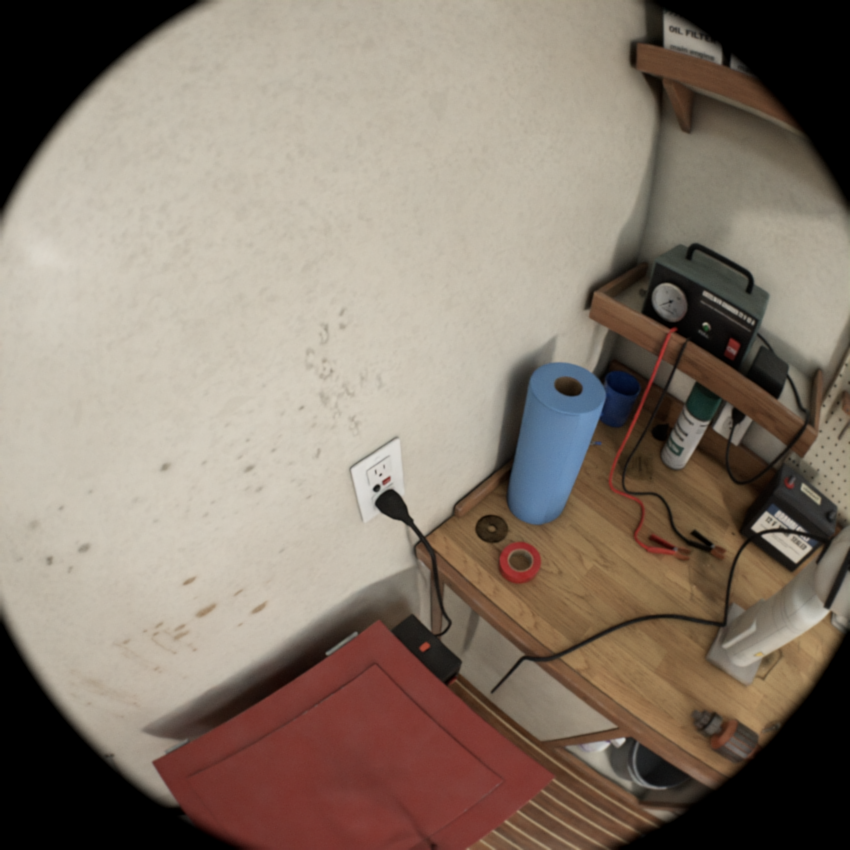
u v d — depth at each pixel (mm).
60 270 168
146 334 239
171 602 373
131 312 222
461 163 346
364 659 567
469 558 688
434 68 262
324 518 493
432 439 569
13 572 204
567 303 639
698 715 414
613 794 886
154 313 236
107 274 196
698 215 609
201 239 234
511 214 433
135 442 269
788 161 394
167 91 153
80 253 174
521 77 320
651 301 612
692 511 724
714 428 754
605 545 691
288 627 575
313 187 269
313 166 259
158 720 454
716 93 333
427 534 728
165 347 255
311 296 324
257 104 201
